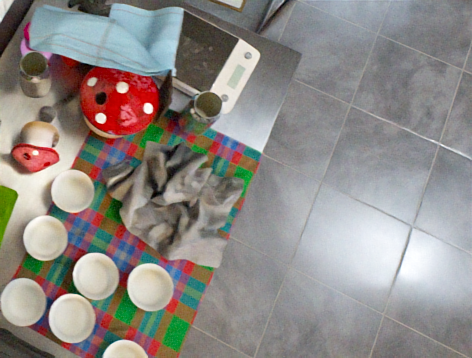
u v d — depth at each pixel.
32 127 0.962
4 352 0.812
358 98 1.892
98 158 1.023
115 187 0.992
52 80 1.075
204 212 0.978
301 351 1.649
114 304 0.943
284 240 1.750
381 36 1.962
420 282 1.702
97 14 1.104
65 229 0.938
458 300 1.684
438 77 1.909
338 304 1.688
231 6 1.443
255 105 1.050
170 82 0.939
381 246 1.738
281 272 1.720
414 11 1.990
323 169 1.818
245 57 1.059
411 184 1.797
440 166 1.813
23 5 1.108
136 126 0.925
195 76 1.035
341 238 1.748
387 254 1.730
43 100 1.062
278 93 1.057
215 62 1.043
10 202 0.983
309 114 1.878
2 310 0.900
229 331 1.670
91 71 0.962
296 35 1.970
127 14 1.104
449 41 1.950
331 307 1.685
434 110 1.873
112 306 0.942
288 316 1.680
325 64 1.933
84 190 0.993
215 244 0.938
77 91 1.067
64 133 1.041
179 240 0.925
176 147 0.988
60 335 0.892
